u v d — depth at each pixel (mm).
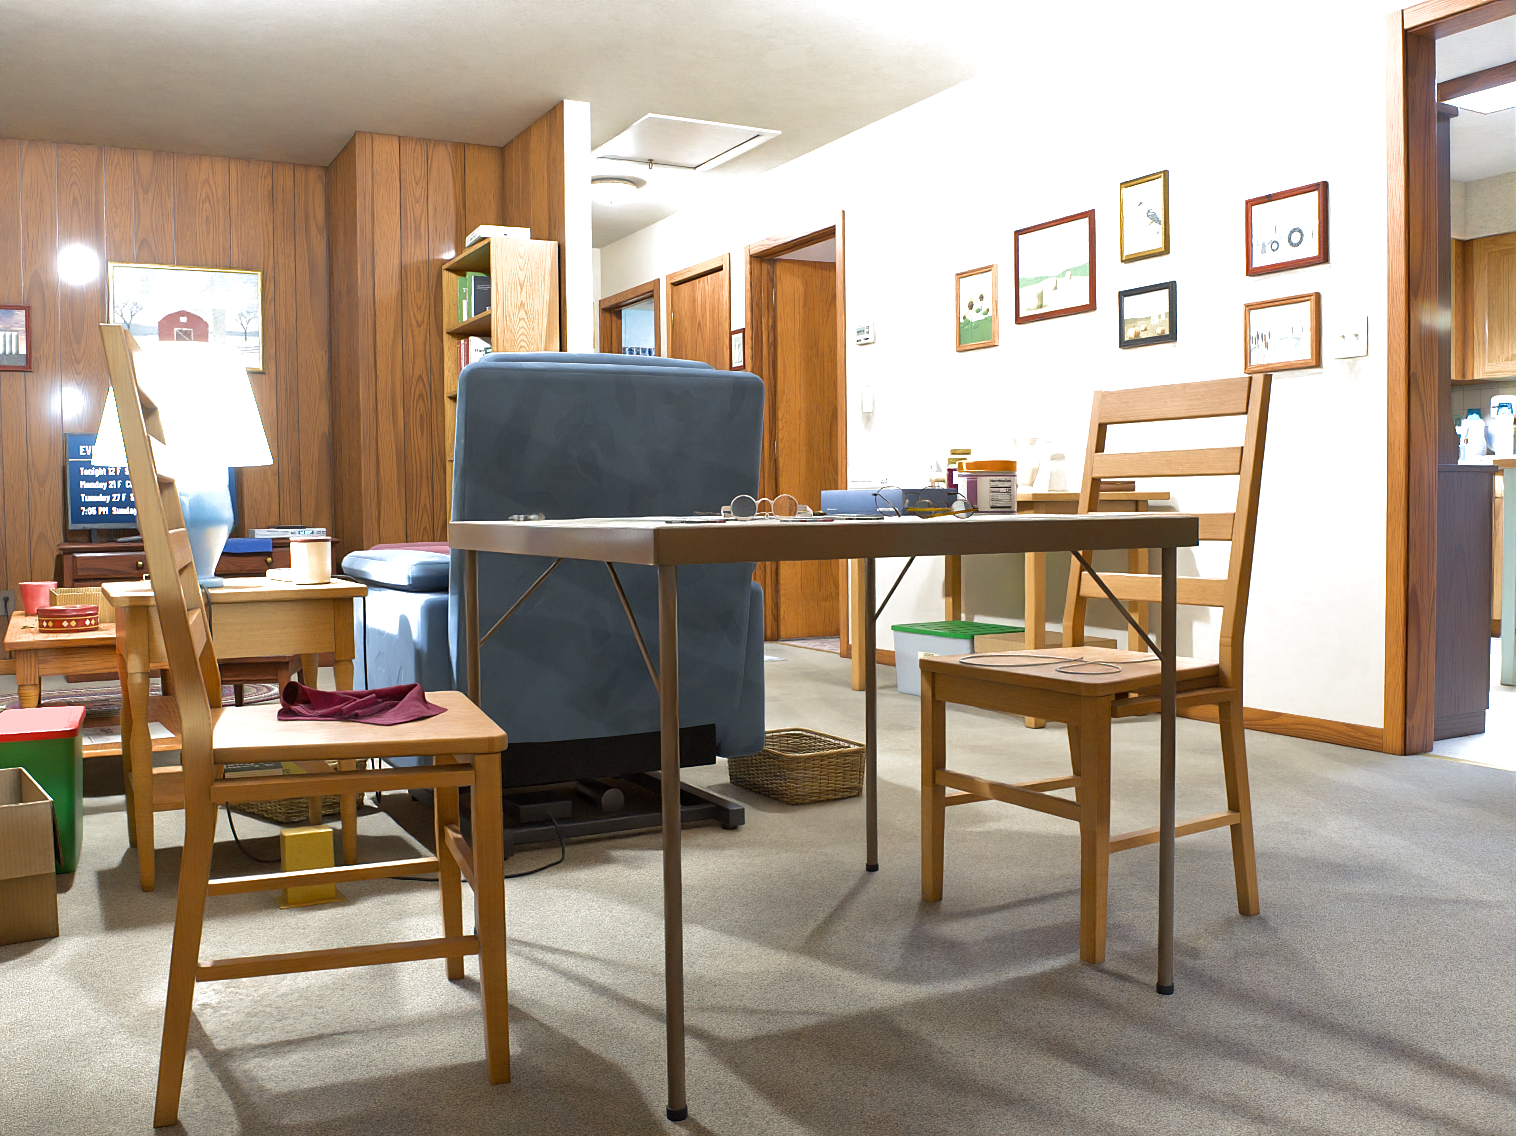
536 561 2795
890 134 5905
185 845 1565
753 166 6785
